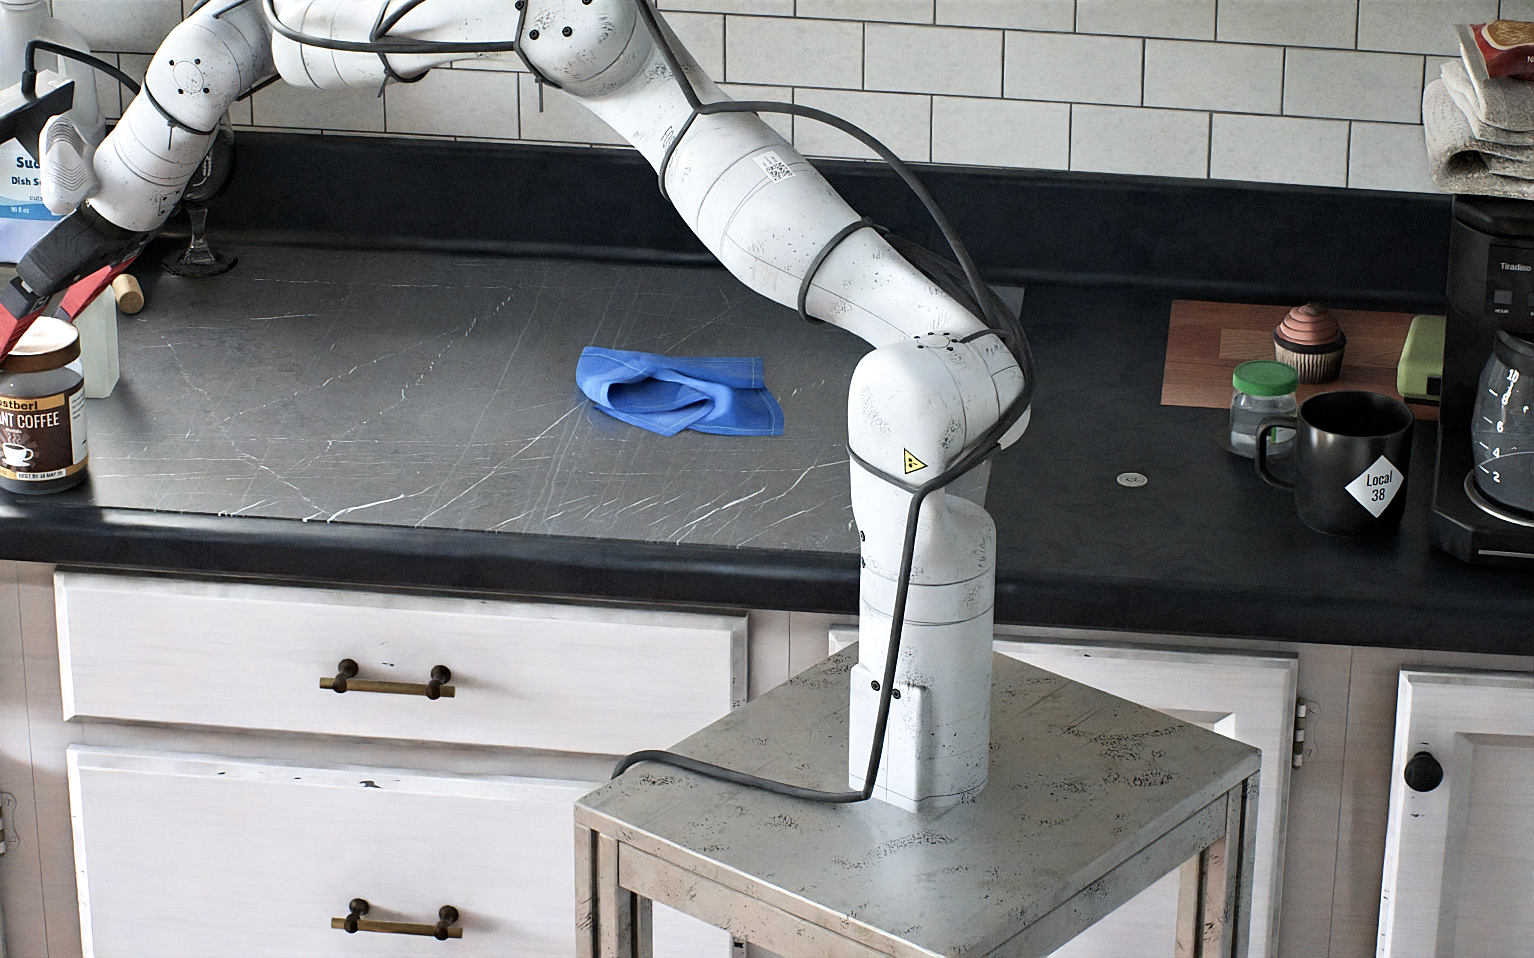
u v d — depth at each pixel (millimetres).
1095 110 3907
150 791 3592
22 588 3550
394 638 3503
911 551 2890
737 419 3658
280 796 3578
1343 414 3529
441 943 3618
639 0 3116
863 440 2942
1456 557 3436
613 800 3033
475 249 4007
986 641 3001
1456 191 3334
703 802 3032
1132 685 3439
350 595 3498
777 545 3456
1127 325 3866
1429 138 3377
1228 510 3526
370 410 3683
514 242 4004
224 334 3827
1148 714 3153
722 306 3891
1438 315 3892
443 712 3525
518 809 3555
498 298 3904
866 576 2984
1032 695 3178
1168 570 3427
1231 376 3766
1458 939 3509
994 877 2942
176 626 3523
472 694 3515
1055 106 3910
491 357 3785
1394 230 3894
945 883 2934
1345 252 3908
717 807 3026
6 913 3685
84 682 3556
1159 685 3436
